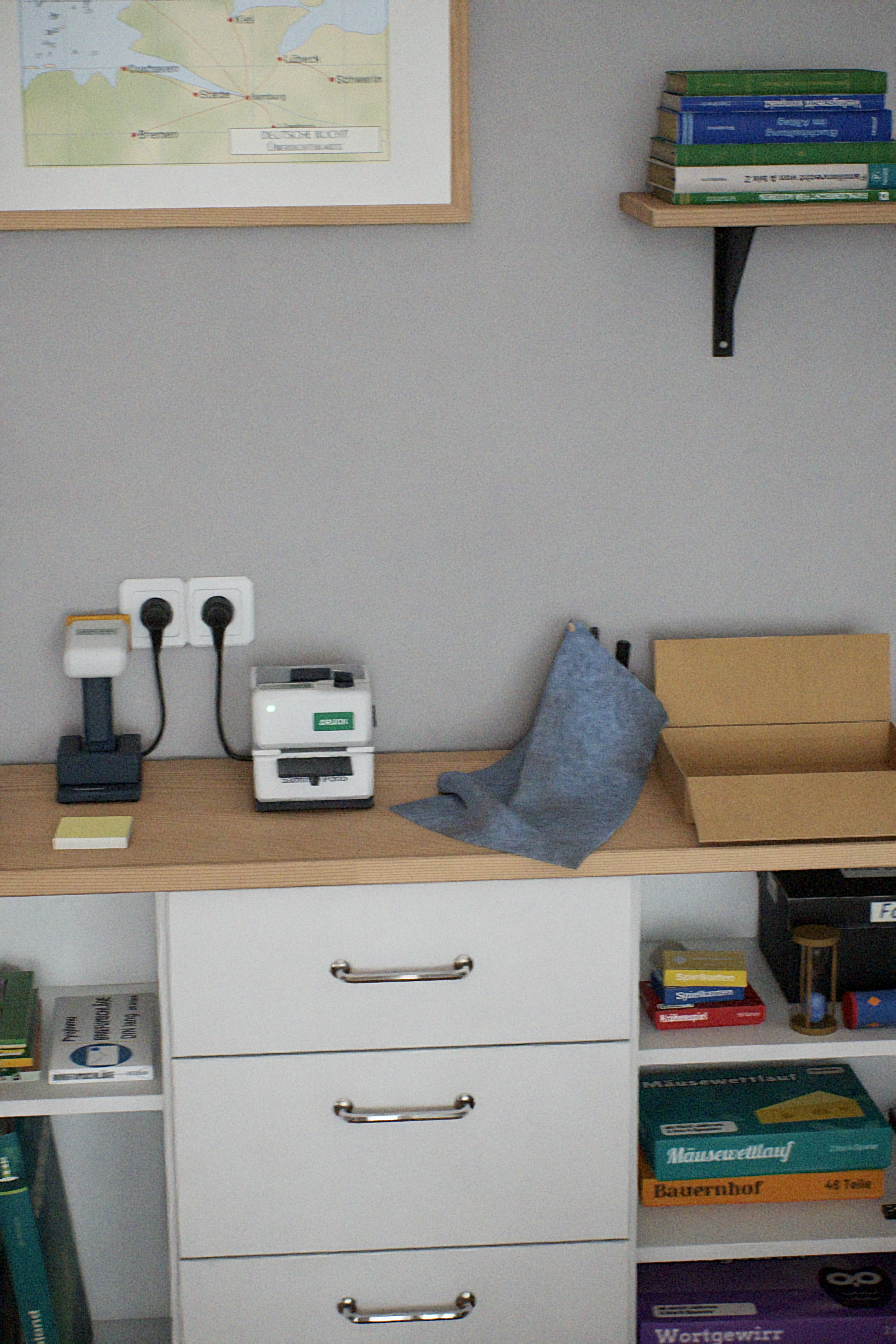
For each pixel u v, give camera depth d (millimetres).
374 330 3098
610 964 2865
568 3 3029
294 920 2826
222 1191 2891
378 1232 2917
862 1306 3090
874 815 2859
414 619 3182
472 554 3169
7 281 3053
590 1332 2964
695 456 3162
